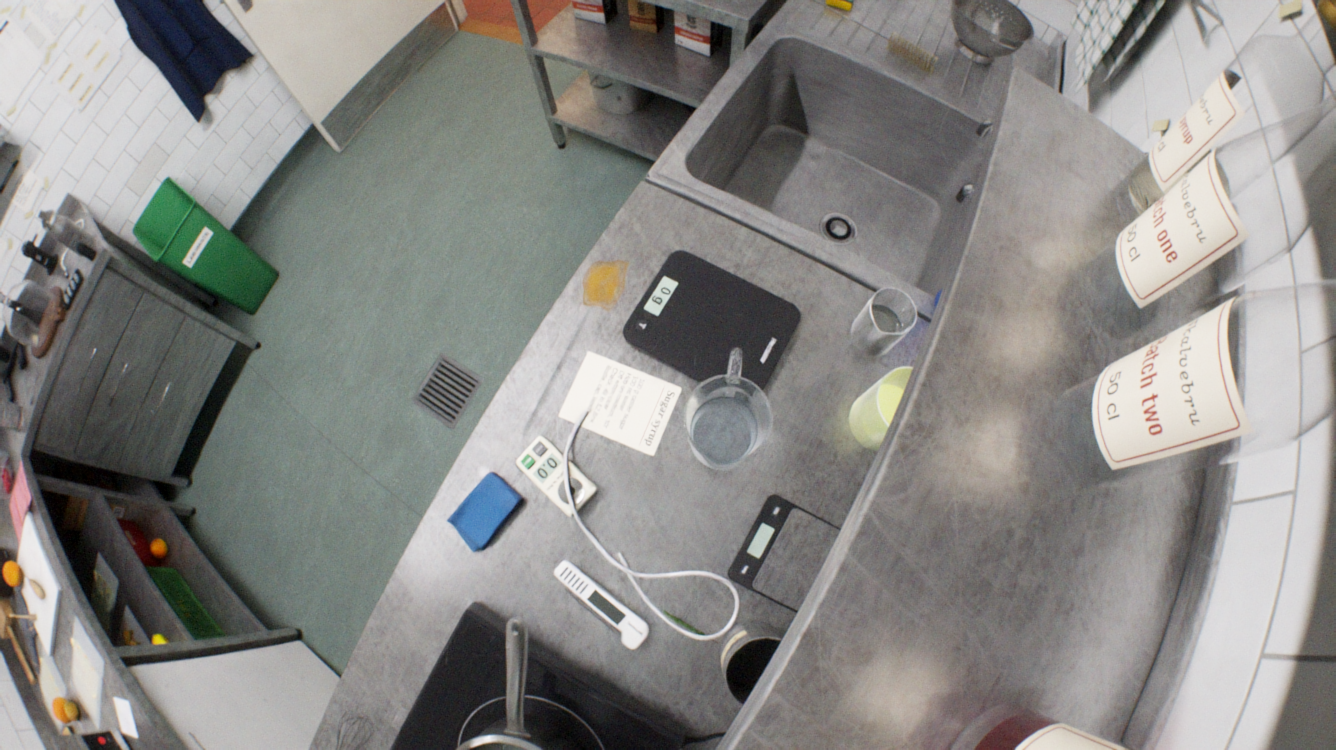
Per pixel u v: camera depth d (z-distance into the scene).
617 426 0.753
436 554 0.702
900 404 0.285
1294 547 0.151
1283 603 0.142
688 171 0.879
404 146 2.026
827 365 0.775
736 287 0.793
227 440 1.660
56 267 0.912
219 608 1.286
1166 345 0.177
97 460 1.094
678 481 0.731
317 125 1.830
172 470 1.477
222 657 1.013
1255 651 0.147
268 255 1.896
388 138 2.046
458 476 0.735
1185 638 0.200
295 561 1.534
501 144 2.002
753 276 0.817
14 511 0.672
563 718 0.580
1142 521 0.243
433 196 1.937
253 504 1.589
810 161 1.218
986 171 0.317
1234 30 0.286
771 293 0.790
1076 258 0.293
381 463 1.638
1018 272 0.290
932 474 0.257
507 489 0.713
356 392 1.710
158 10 0.908
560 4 2.282
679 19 1.340
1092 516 0.246
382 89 2.047
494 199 1.921
